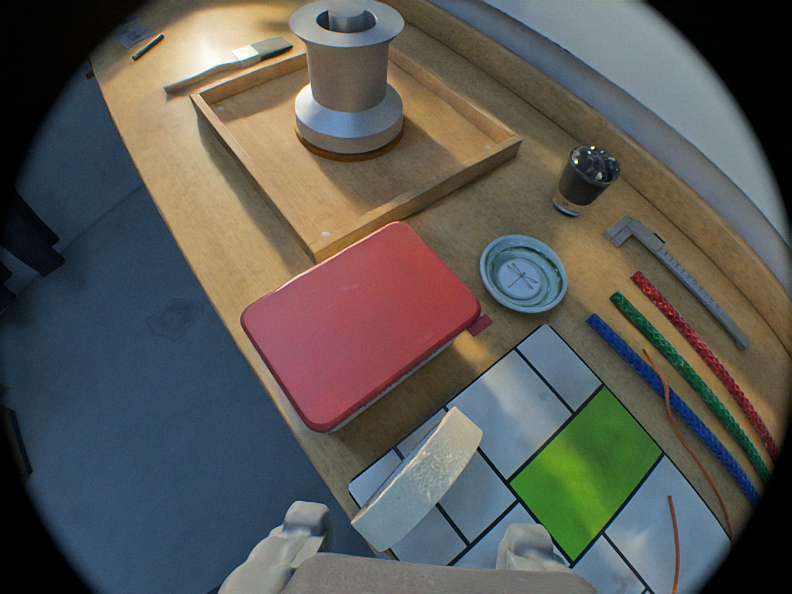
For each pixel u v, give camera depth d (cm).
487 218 42.4
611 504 29.8
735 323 39.3
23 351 117.8
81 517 98.0
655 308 39.1
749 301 40.8
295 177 42.2
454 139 47.0
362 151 43.1
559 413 33.0
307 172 42.6
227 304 35.5
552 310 37.9
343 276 28.6
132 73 51.3
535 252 39.2
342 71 35.7
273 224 39.9
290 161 43.2
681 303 39.7
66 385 114.8
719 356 37.2
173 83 48.2
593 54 40.5
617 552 28.1
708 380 35.9
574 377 34.6
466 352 35.2
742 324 39.4
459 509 29.0
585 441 32.0
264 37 56.5
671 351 35.5
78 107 108.5
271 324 26.5
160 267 137.0
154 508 102.4
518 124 50.5
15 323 121.9
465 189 44.1
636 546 28.3
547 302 36.3
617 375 35.4
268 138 44.7
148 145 44.1
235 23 58.6
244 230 39.3
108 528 98.0
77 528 96.3
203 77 50.0
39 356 117.9
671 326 38.3
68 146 114.6
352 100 39.0
